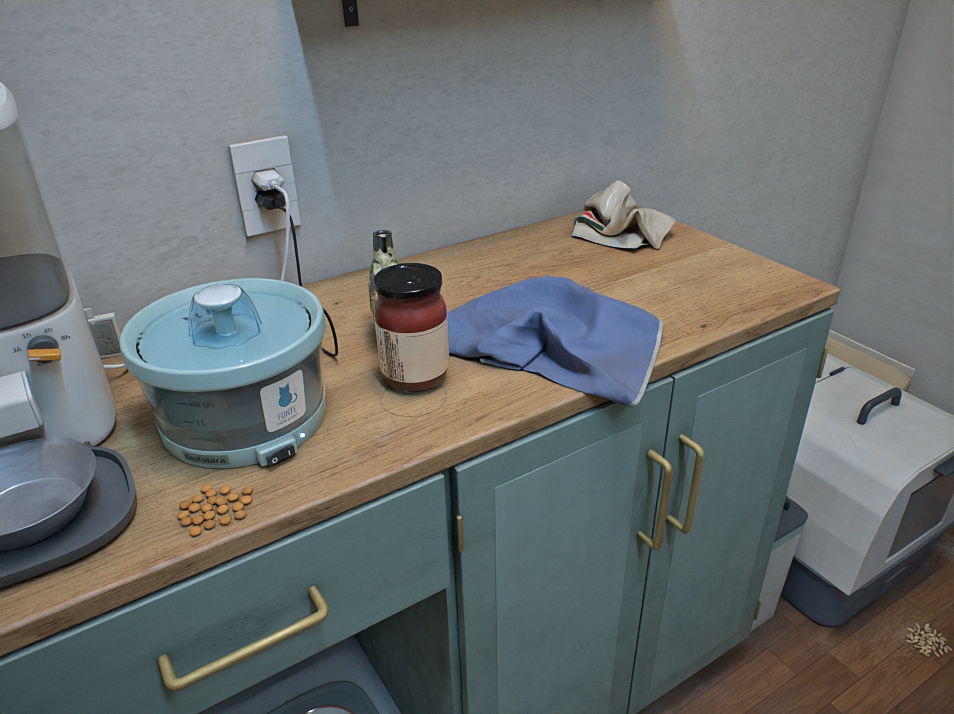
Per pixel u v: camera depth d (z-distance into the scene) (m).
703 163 1.419
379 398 0.822
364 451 0.744
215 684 0.709
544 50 1.120
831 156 1.632
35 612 0.583
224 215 0.968
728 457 1.052
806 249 1.740
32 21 0.772
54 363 0.691
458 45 1.041
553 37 1.118
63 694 0.621
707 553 1.149
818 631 1.499
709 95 1.348
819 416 1.447
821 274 1.824
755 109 1.432
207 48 0.872
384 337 0.792
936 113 1.564
